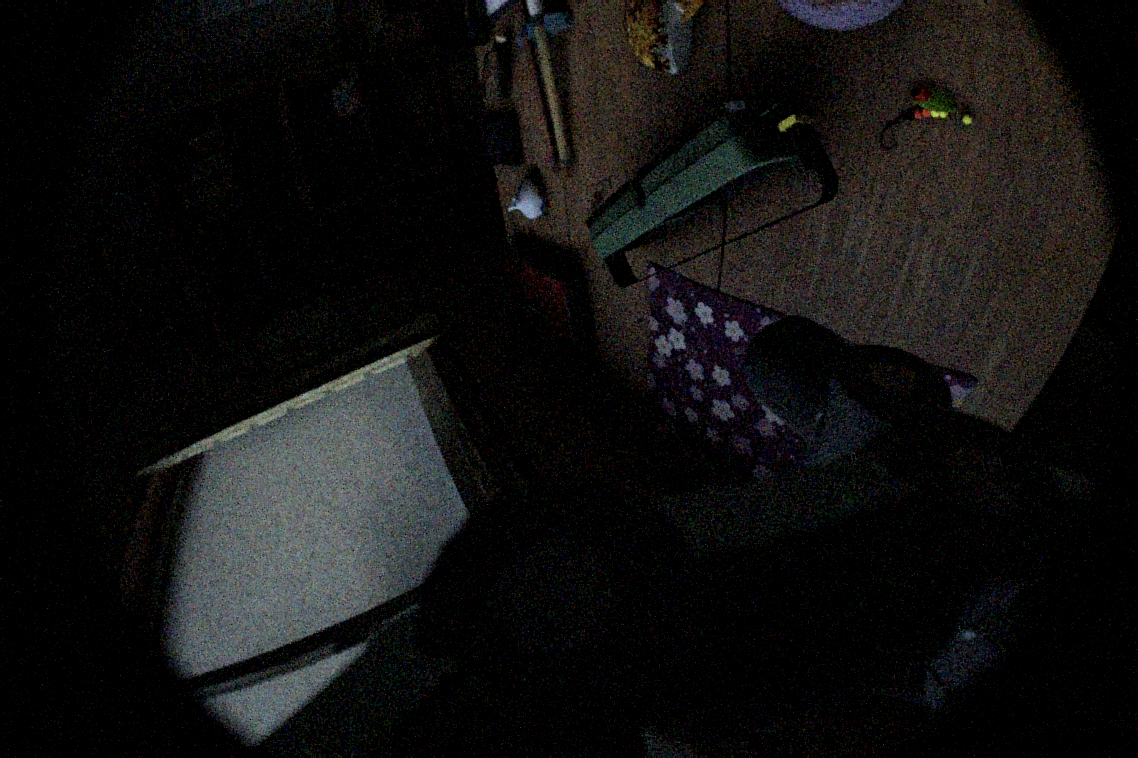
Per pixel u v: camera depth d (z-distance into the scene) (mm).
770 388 70
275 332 1044
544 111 387
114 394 714
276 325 1095
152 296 965
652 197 220
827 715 185
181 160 880
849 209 178
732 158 164
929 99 110
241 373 720
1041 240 89
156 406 603
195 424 532
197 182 879
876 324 187
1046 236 86
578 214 440
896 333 177
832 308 212
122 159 692
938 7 86
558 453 552
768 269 247
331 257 1260
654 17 202
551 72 336
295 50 1012
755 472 335
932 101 109
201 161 847
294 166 1220
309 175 1156
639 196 238
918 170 135
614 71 289
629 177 336
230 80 895
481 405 663
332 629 348
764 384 72
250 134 1041
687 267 319
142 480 444
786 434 284
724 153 167
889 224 160
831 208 188
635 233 250
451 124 1341
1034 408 248
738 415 331
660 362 412
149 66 623
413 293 1038
